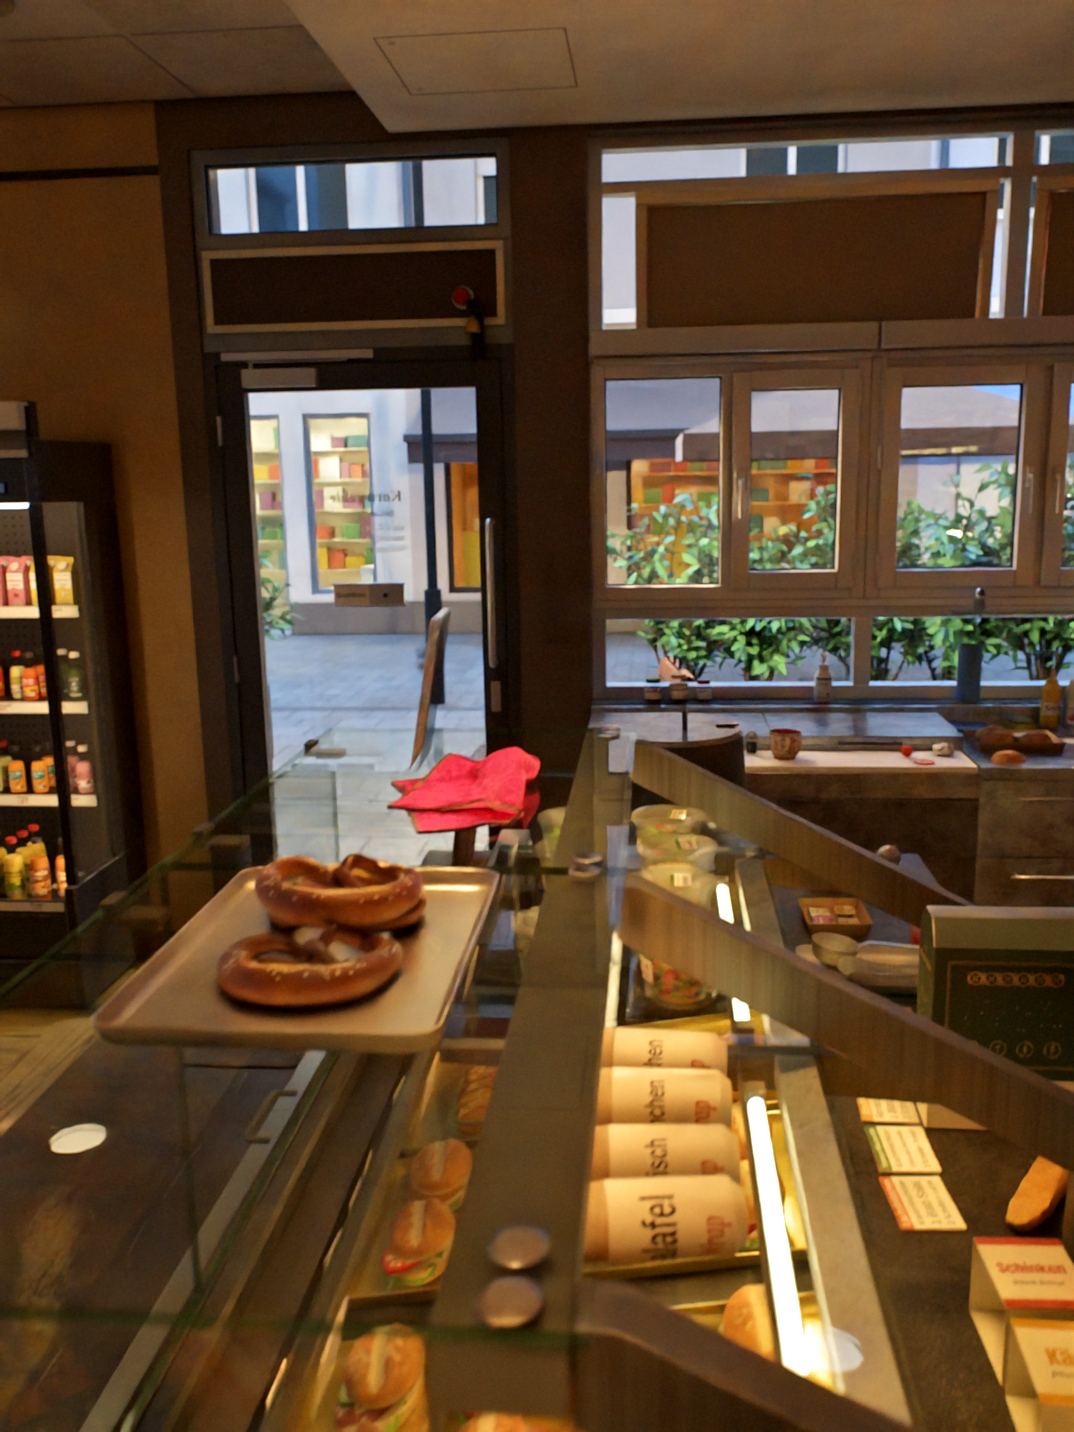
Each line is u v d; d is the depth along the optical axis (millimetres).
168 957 1026
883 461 4196
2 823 4564
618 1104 1096
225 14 3349
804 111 3913
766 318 4133
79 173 4177
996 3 3021
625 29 3151
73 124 4153
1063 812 3688
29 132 4172
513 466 4251
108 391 4325
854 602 4321
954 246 4016
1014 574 4233
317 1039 866
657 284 4132
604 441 4290
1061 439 4129
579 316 4129
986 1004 1578
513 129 4030
